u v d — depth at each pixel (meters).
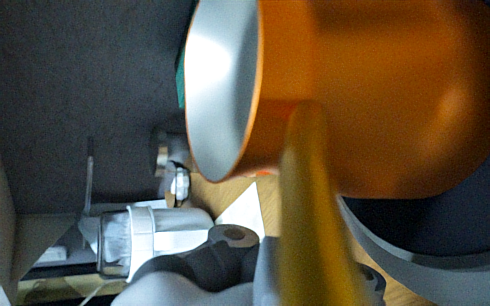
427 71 0.103
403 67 0.102
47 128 0.582
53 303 1.875
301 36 0.096
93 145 0.610
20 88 0.504
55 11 0.419
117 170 0.725
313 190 0.054
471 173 0.126
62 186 0.736
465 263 0.134
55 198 0.771
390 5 0.107
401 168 0.115
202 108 0.148
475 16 0.115
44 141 0.608
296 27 0.095
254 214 0.437
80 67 0.492
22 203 0.762
